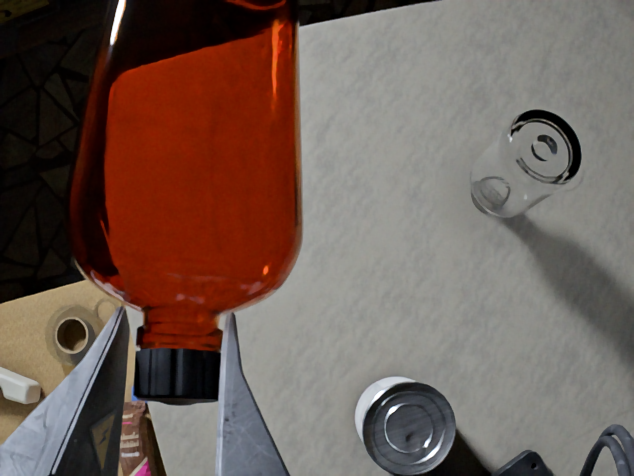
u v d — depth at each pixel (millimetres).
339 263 463
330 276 460
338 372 442
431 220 472
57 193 1411
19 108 1473
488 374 442
